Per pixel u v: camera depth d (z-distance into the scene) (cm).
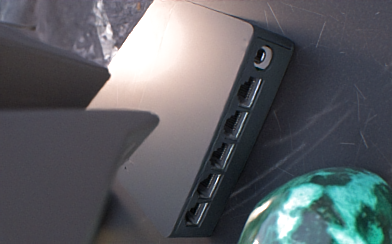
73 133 5.6
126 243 25.5
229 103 15.0
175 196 17.6
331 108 13.4
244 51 14.1
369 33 11.8
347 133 12.8
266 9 16.0
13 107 8.4
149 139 19.4
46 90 8.7
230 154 16.7
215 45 15.4
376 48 11.6
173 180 17.7
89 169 5.0
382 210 9.7
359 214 9.3
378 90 11.7
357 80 12.4
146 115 8.9
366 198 9.7
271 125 15.9
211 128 15.7
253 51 14.1
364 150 12.2
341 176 10.5
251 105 15.7
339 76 13.0
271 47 14.4
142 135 8.6
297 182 10.9
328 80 13.5
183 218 17.5
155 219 18.8
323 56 13.6
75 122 5.9
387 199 10.0
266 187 16.1
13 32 7.4
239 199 17.5
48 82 8.5
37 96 8.6
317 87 13.9
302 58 14.5
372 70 11.8
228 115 15.3
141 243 24.1
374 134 11.9
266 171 16.2
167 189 18.1
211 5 19.0
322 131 13.8
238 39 14.3
